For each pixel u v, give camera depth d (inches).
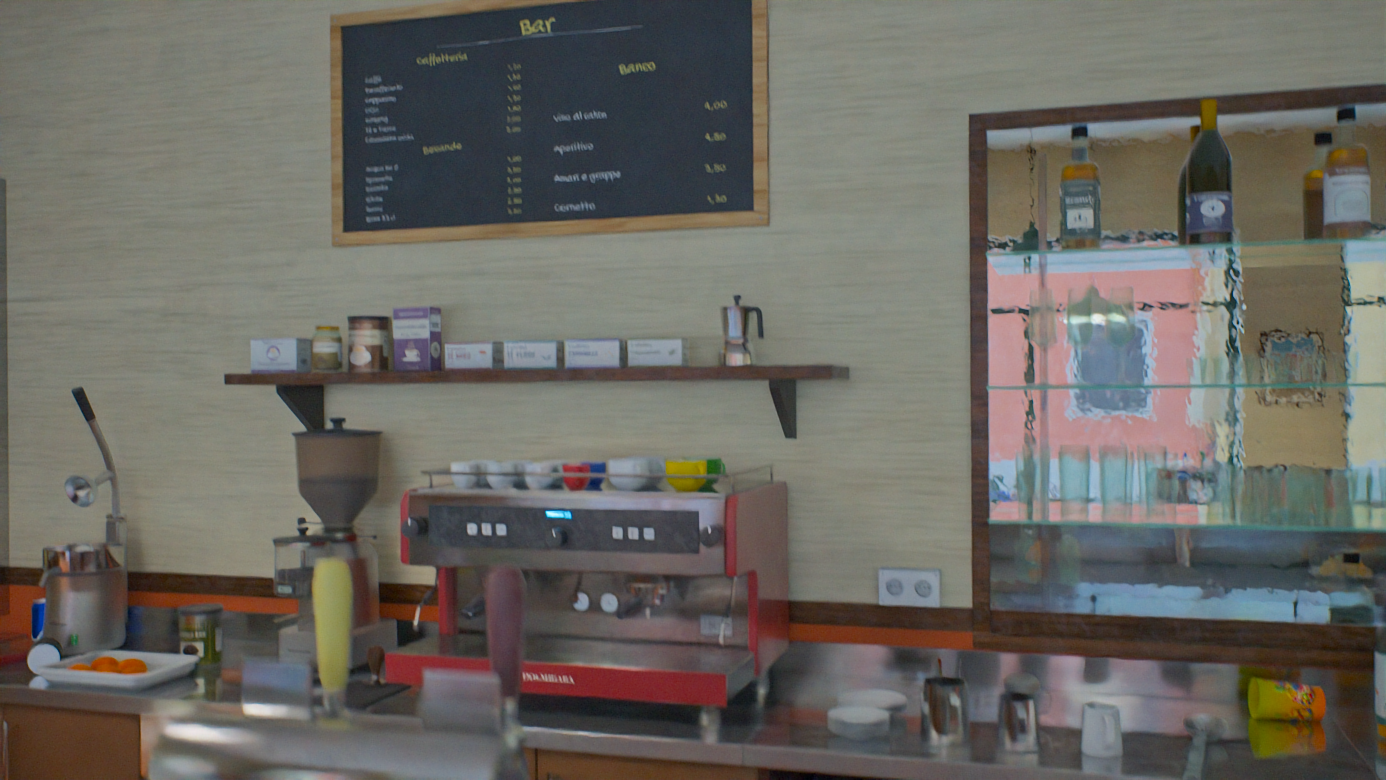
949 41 111.79
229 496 134.99
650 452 120.45
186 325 136.60
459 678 38.39
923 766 88.51
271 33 133.19
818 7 115.36
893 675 112.69
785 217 116.36
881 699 102.50
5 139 144.06
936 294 112.21
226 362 135.05
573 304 122.82
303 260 132.09
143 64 138.20
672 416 119.77
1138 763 87.21
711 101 117.98
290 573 114.42
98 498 140.25
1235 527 96.76
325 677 43.10
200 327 136.04
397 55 128.07
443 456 127.18
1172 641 105.82
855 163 114.37
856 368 114.41
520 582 41.29
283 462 132.92
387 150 128.46
